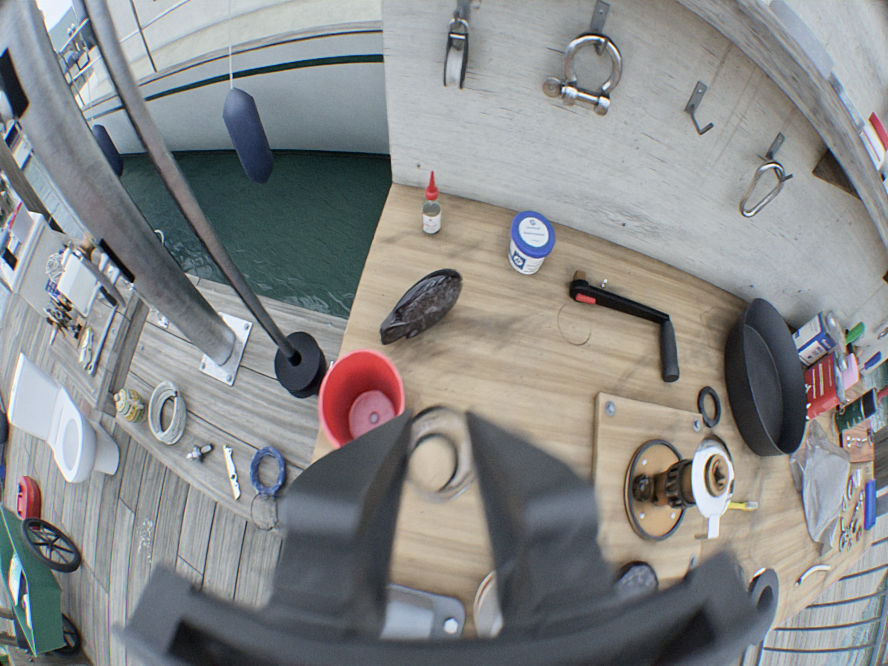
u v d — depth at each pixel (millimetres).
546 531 64
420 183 614
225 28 1417
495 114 465
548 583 56
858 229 262
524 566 66
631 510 391
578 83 388
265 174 1686
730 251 507
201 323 677
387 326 452
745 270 524
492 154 527
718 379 508
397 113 498
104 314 759
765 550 367
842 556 293
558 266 575
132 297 806
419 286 427
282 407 790
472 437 127
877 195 115
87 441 801
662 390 496
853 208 248
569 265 578
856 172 131
